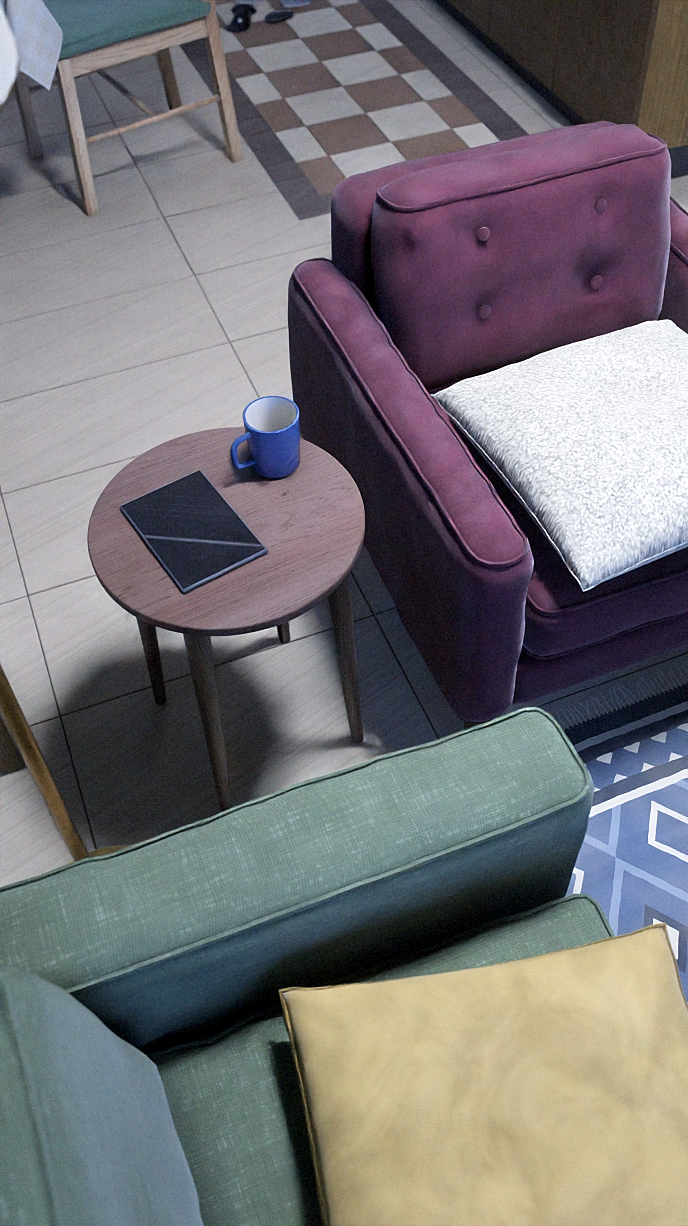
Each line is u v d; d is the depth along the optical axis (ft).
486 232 5.473
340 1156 3.276
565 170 5.459
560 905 4.186
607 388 5.354
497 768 3.912
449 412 5.571
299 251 9.542
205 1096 3.748
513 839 3.819
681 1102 3.287
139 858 3.736
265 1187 3.513
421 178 5.376
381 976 3.999
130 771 6.252
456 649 5.183
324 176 10.340
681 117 9.664
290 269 9.371
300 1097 3.704
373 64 11.833
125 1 9.254
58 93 11.641
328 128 10.940
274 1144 3.603
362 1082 3.374
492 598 4.729
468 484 4.870
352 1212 3.165
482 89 11.392
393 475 5.223
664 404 5.204
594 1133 3.209
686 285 6.020
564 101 10.453
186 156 10.672
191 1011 3.879
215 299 9.125
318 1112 3.398
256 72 11.794
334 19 12.622
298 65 11.875
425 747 4.021
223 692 6.585
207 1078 3.794
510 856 3.888
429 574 5.148
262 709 6.498
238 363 8.575
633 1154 3.180
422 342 5.731
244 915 3.601
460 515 4.774
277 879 3.652
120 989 3.531
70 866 3.741
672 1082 3.319
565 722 6.375
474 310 5.763
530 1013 3.457
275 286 9.217
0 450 8.017
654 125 9.623
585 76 9.978
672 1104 3.276
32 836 6.006
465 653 5.134
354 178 5.758
